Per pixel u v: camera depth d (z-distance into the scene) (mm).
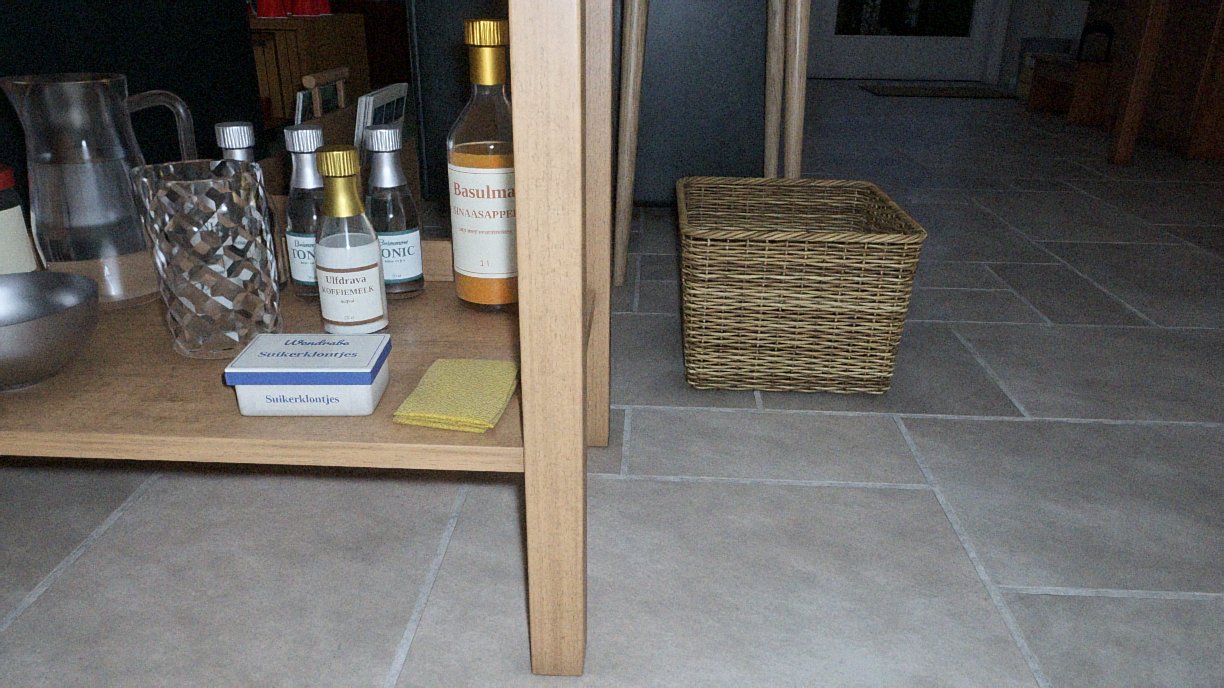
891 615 716
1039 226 1909
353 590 737
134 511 843
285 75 2773
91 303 671
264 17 2589
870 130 3175
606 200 858
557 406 558
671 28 1772
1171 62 2758
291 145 792
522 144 493
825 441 990
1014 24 4588
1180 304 1443
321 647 674
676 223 1892
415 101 1860
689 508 860
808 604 728
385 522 831
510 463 593
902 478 918
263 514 841
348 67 2924
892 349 1072
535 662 642
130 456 604
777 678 649
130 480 894
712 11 1757
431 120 1868
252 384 611
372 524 827
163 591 733
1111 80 3118
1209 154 2688
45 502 854
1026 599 737
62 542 794
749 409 1064
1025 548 805
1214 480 922
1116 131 2606
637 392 1103
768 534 820
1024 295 1475
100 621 698
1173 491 901
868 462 948
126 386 669
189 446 599
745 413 1053
